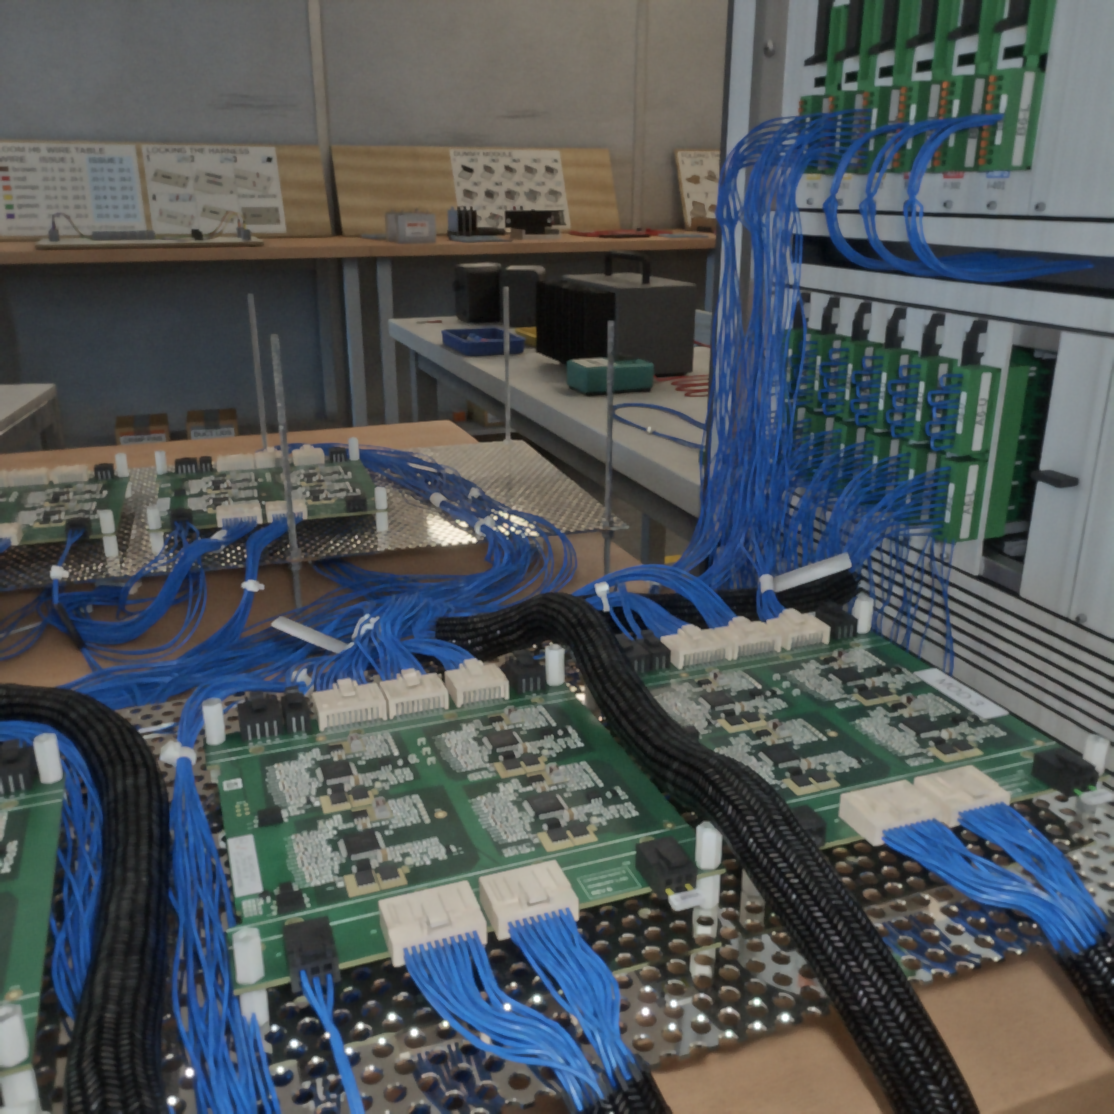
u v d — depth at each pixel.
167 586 0.544
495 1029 0.239
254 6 3.451
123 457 0.696
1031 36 0.472
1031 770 0.353
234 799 0.336
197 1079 0.241
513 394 1.295
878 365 0.567
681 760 0.315
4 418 1.408
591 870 0.301
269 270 3.717
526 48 3.791
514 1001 0.248
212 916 0.295
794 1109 0.284
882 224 0.583
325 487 0.677
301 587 0.648
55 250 2.850
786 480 0.560
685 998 0.273
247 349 3.774
